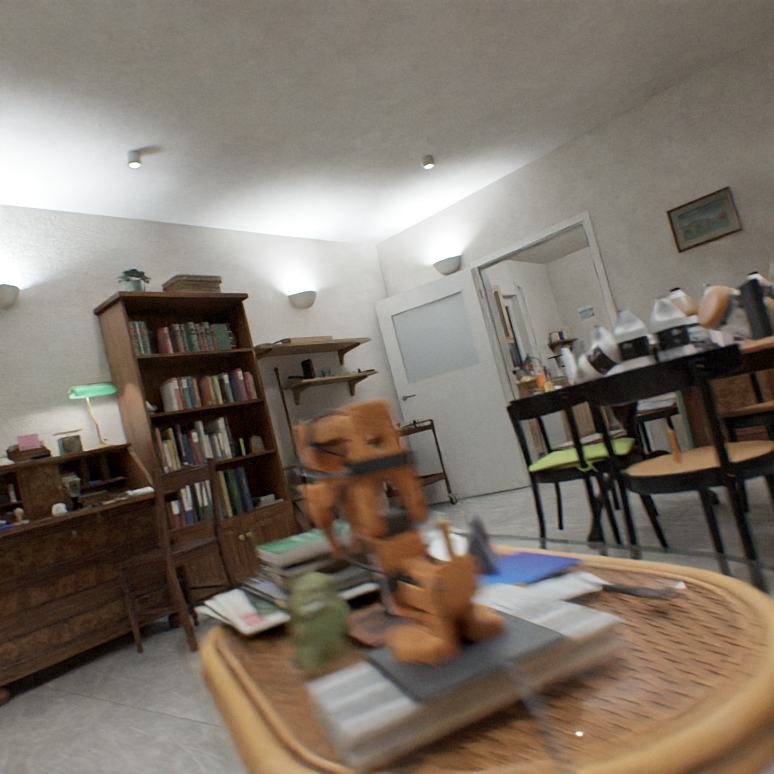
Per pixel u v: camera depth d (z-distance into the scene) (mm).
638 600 724
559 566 877
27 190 3629
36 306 3715
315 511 771
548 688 555
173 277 4165
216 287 4370
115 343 3852
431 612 567
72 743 2069
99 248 4100
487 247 5483
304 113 3552
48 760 1975
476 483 5615
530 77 3784
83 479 3484
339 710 518
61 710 2450
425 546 649
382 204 5252
